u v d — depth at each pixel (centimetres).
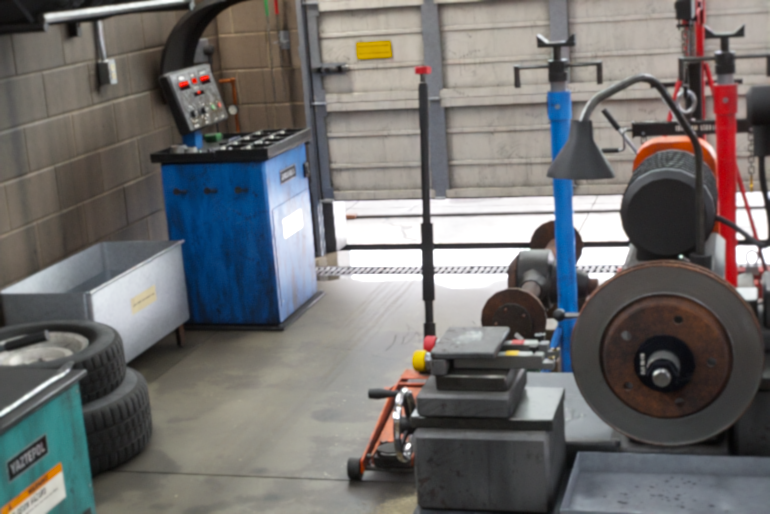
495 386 202.1
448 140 708.8
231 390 516.1
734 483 208.5
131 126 627.8
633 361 198.1
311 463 435.1
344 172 729.3
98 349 447.1
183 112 588.4
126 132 622.6
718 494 204.9
